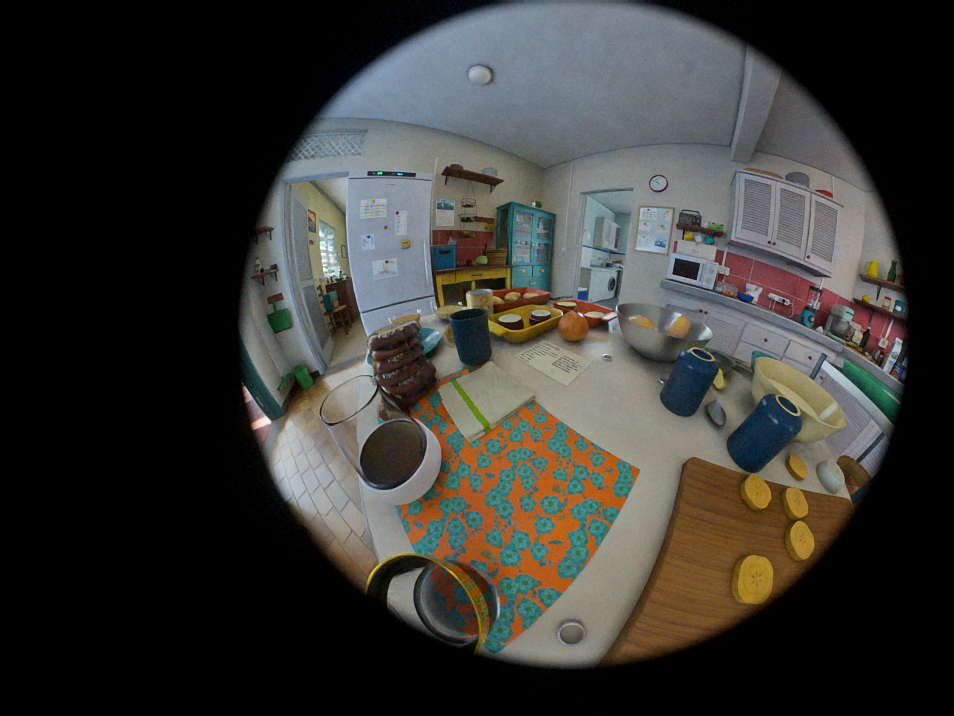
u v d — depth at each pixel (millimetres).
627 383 313
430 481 93
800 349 707
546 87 615
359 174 365
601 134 1270
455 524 79
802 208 485
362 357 1130
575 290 2821
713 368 201
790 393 191
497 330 376
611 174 1728
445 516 82
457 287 1983
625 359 394
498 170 1718
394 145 617
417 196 812
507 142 1418
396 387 157
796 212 539
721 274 1394
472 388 249
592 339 479
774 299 1050
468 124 929
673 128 898
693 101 488
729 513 77
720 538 58
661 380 325
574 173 2009
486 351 306
